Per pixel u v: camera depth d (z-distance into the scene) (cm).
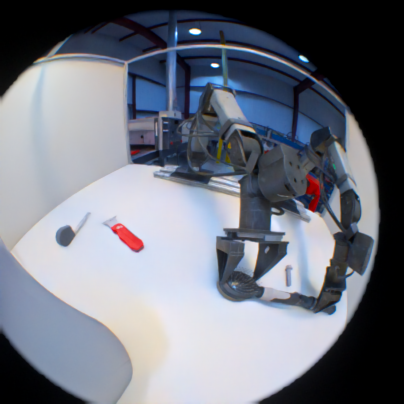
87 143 52.3
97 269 26.8
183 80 434.8
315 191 93.9
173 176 60.3
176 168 66.2
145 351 13.6
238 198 53.1
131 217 42.2
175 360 12.3
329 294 7.8
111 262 28.8
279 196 13.7
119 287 24.0
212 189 57.1
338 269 7.6
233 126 19.8
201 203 49.1
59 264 25.7
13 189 22.6
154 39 111.0
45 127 26.8
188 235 36.6
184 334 16.8
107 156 68.6
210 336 16.0
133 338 15.6
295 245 31.2
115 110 57.1
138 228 38.4
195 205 48.0
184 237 36.0
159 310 20.8
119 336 15.4
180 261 30.0
